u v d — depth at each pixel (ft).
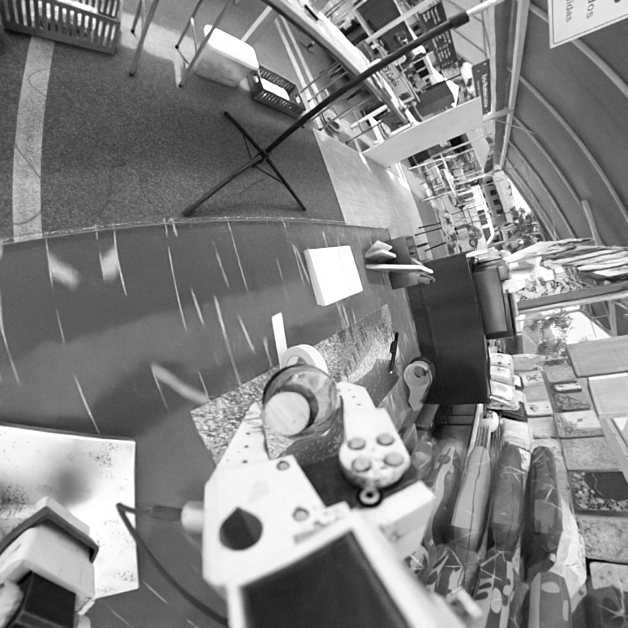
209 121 3.568
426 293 2.703
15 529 0.180
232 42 3.159
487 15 6.751
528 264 10.048
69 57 1.525
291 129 3.126
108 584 0.342
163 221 2.877
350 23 8.994
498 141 13.018
